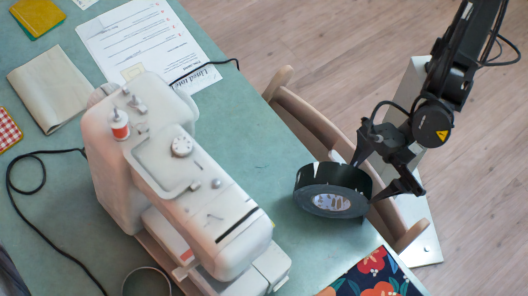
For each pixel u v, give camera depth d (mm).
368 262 1112
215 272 861
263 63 2222
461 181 2053
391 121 1500
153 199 883
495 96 2241
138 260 1083
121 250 1089
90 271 1065
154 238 1057
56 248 1074
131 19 1340
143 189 896
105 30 1321
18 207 1110
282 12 2347
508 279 1892
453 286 1871
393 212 1175
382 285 1092
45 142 1180
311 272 1097
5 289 1079
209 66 1293
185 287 1047
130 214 1007
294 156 1207
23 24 1311
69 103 1222
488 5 923
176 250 1007
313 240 1127
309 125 1282
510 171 2088
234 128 1227
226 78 1283
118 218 1049
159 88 918
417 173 2039
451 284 1873
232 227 834
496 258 1926
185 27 1339
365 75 2233
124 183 910
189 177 856
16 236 1083
